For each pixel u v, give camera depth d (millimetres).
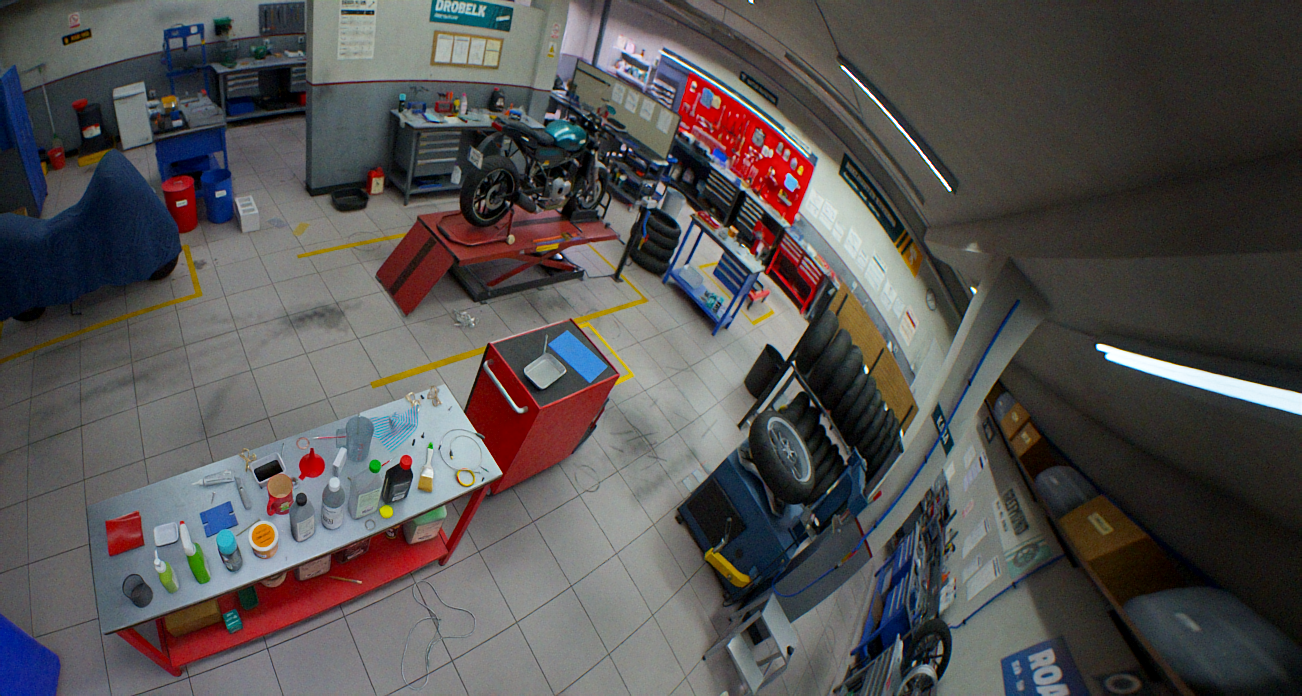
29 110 5211
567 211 4094
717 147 5610
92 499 2693
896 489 968
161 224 3547
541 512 2749
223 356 3447
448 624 2342
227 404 3176
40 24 4383
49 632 2183
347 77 4100
